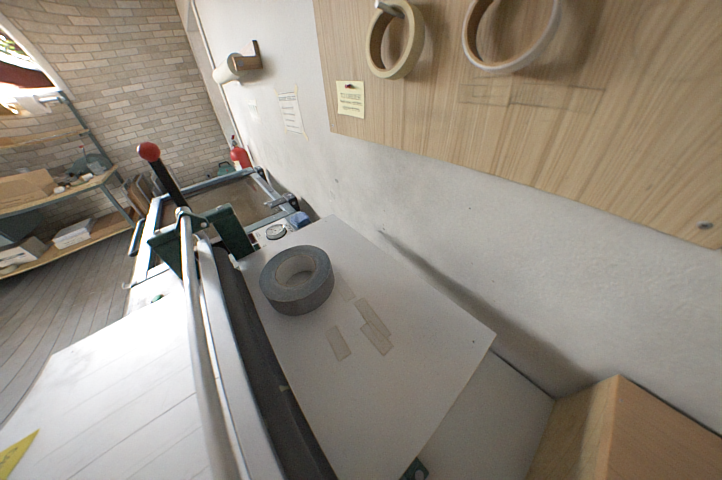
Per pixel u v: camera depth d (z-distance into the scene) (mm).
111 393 245
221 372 207
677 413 194
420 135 333
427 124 314
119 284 1725
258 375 224
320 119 588
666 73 122
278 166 1184
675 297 174
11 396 981
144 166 2421
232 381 200
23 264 1631
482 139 261
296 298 328
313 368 285
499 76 214
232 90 1317
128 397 244
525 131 219
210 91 2279
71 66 1617
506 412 341
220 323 255
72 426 212
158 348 305
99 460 189
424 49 263
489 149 259
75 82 1680
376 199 546
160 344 311
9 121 1511
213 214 401
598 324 248
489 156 263
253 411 179
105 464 187
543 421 320
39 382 251
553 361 328
